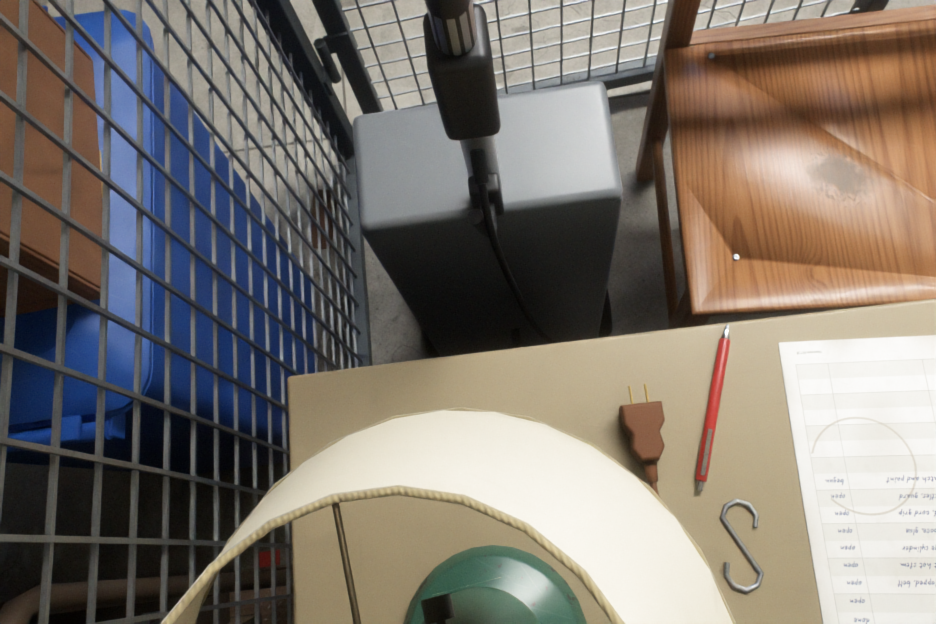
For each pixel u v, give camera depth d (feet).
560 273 3.355
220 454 3.944
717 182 3.625
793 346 2.377
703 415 2.351
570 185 2.686
